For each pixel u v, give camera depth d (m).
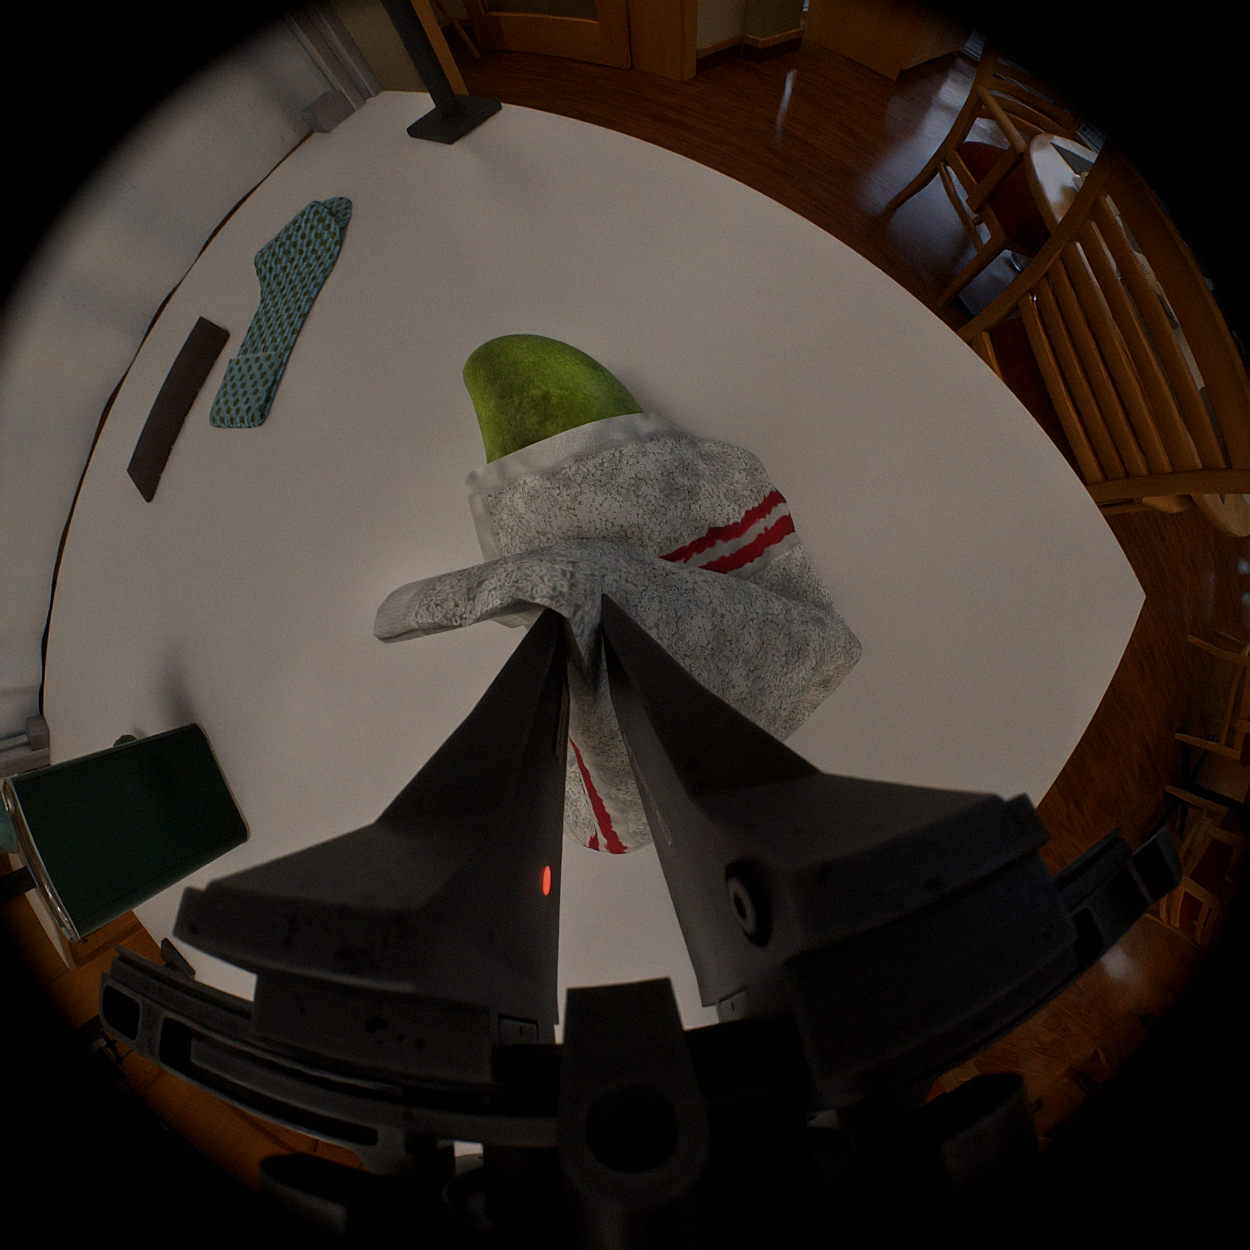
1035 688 0.204
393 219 0.225
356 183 0.226
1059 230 0.300
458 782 0.052
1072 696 0.201
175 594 0.252
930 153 0.935
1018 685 0.205
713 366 0.214
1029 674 0.204
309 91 0.184
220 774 0.251
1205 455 0.217
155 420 0.243
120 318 0.212
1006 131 0.359
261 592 0.243
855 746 0.216
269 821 0.252
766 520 0.182
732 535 0.175
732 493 0.174
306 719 0.243
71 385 0.203
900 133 0.940
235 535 0.243
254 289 0.237
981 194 0.573
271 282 0.227
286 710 0.244
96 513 0.266
